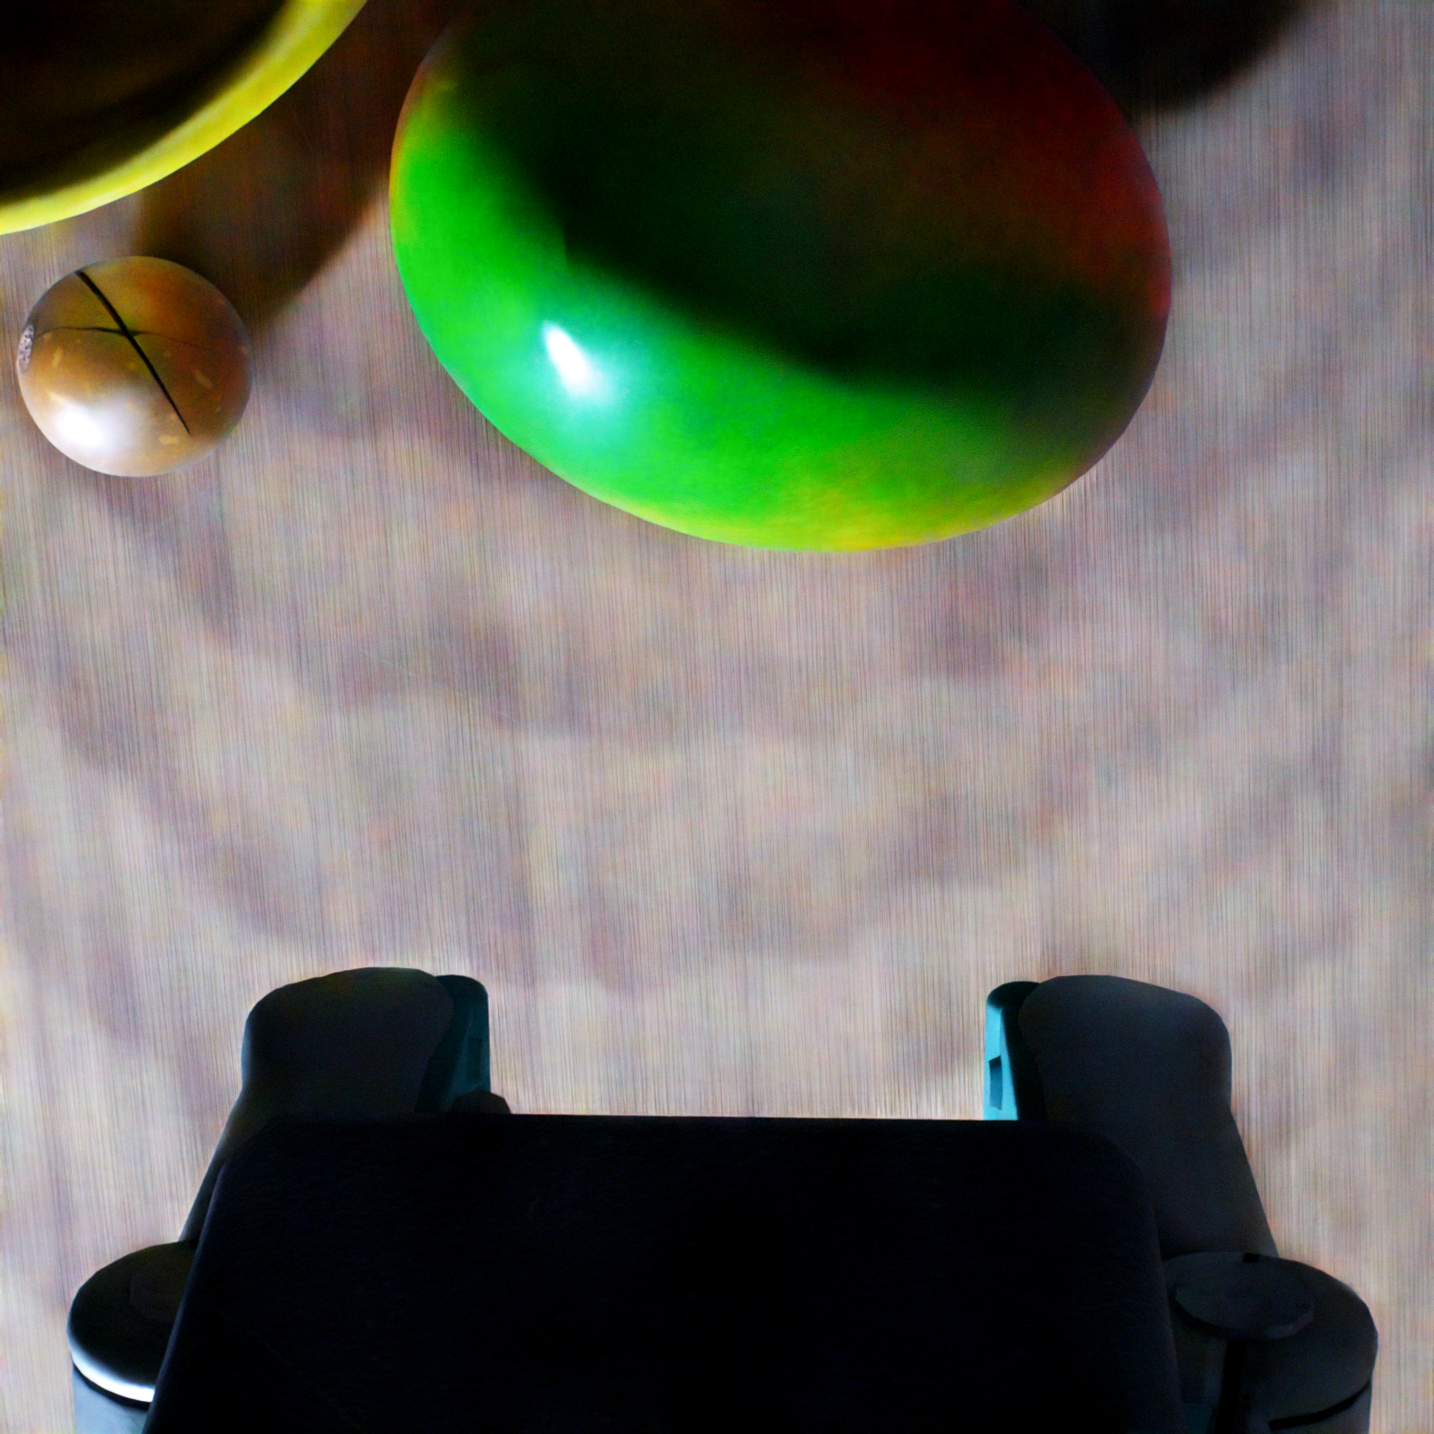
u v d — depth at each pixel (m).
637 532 0.462
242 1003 0.483
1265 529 0.457
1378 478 0.455
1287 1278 0.190
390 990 0.220
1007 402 0.388
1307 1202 0.481
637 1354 0.120
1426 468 0.454
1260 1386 0.183
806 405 0.374
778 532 0.396
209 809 0.476
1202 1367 0.184
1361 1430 0.188
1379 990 0.473
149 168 0.356
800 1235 0.127
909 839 0.471
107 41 0.390
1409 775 0.465
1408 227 0.446
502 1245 0.127
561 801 0.473
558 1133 0.134
